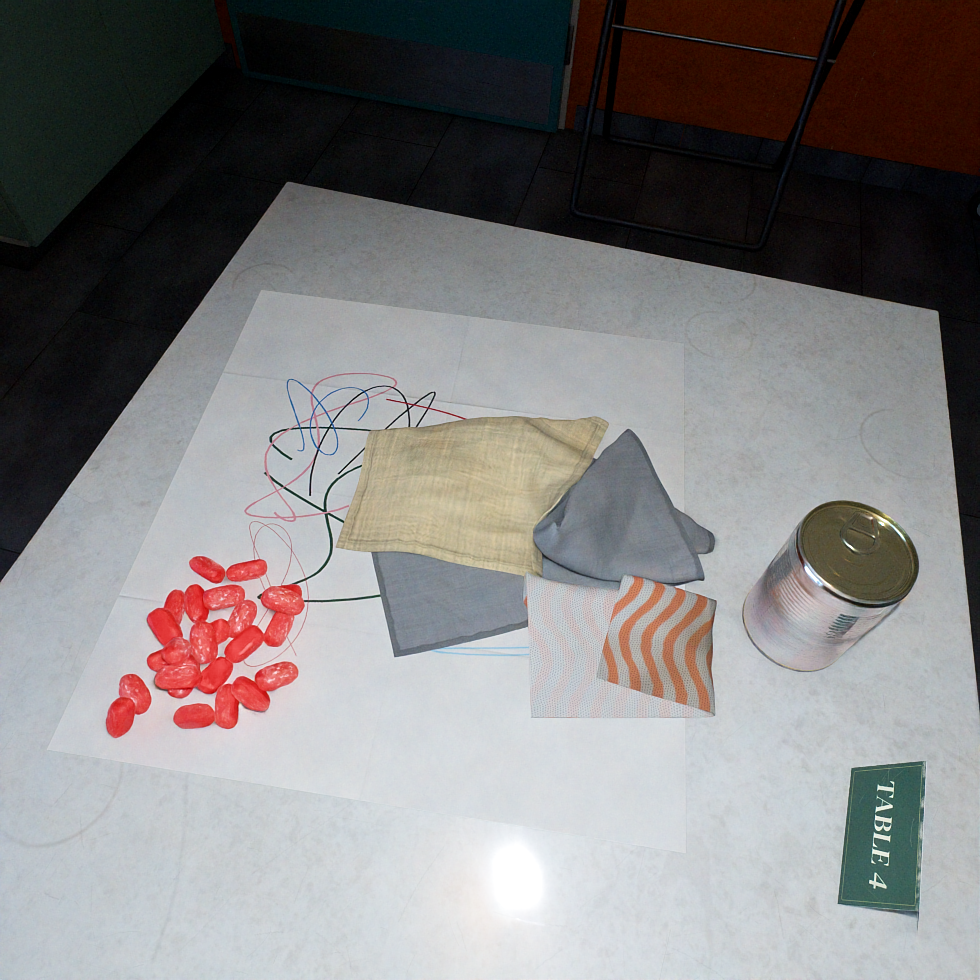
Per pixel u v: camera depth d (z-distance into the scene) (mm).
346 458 629
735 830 477
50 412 1598
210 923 438
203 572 549
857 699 527
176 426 642
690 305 749
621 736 507
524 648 540
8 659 523
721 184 2142
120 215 1973
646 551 572
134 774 483
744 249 1969
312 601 555
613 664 531
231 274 752
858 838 467
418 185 2091
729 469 637
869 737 513
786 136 2130
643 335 723
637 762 498
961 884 464
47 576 559
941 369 711
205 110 2265
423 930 440
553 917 446
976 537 1501
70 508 593
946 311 1873
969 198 2127
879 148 2090
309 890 450
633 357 706
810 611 478
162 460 622
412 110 2303
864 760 504
